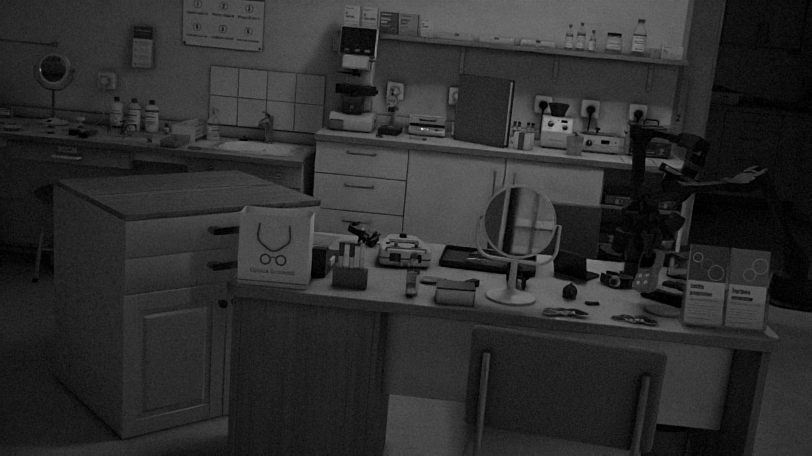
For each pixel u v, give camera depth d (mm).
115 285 3133
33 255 5214
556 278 2896
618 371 2015
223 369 3408
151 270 3128
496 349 2055
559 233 2576
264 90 4913
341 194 4472
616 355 2003
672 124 4812
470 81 4503
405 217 4476
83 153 4524
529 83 4818
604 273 2879
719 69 8882
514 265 2618
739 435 2635
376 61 4532
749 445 2580
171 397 3292
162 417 3287
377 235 3077
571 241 3556
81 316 3390
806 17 8468
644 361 1994
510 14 4745
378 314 2568
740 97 8919
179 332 3251
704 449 2972
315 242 3059
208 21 4853
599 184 4374
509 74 4815
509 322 2510
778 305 2788
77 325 3428
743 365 2663
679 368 2790
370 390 2621
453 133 4651
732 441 2693
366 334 2584
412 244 2925
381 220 4488
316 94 4898
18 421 3272
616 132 4845
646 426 2047
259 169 4481
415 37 4585
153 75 4947
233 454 2697
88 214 3253
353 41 4542
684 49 4722
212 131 4806
